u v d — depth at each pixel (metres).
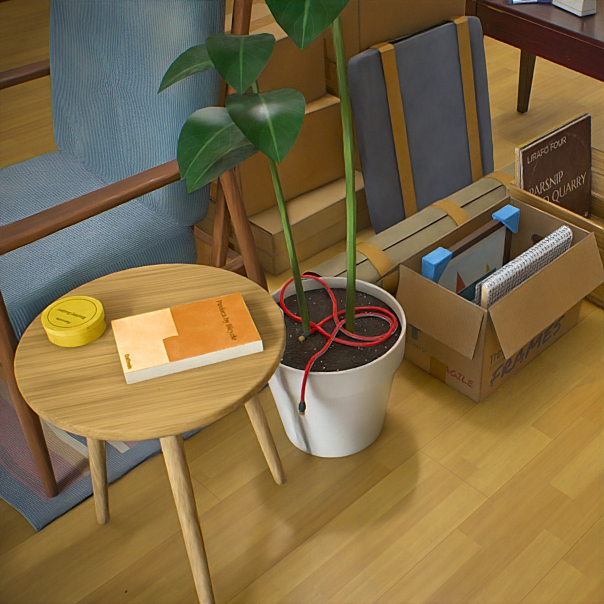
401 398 1.947
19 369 1.245
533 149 2.216
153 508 1.682
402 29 2.295
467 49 2.417
